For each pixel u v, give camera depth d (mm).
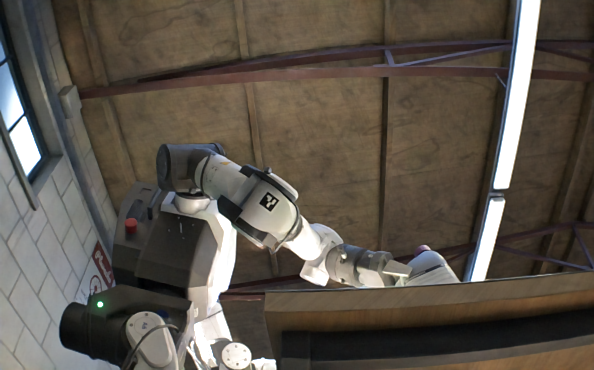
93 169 3440
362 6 3150
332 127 3721
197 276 1047
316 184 4033
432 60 3025
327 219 4292
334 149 3850
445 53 3478
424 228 4591
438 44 3209
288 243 975
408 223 4508
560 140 4224
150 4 2864
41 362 2491
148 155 3567
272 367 1256
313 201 4138
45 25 2633
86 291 3205
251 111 3367
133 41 2996
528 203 4671
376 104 3661
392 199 4286
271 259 4291
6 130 2256
